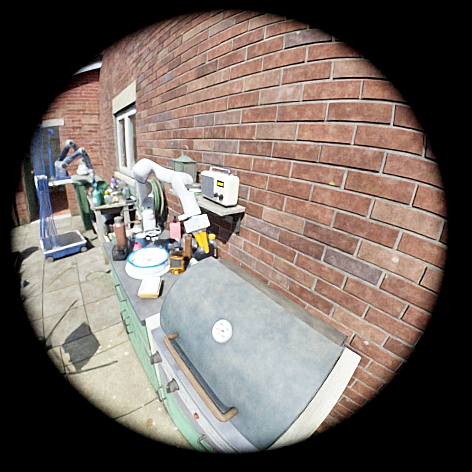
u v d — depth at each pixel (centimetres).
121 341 158.2
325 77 60.9
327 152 67.2
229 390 47.3
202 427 55.5
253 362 47.3
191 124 127.3
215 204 101.8
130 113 233.4
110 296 207.3
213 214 122.7
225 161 109.4
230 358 50.5
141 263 114.8
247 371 46.7
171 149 156.0
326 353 44.6
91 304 192.1
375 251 61.6
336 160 65.4
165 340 61.1
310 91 66.3
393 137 50.7
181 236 159.8
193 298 67.2
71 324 164.1
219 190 95.7
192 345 59.5
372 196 59.5
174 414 88.6
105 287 219.5
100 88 350.9
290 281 92.1
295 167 78.3
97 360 137.8
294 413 36.9
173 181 86.6
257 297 62.4
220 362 51.5
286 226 87.3
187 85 122.1
